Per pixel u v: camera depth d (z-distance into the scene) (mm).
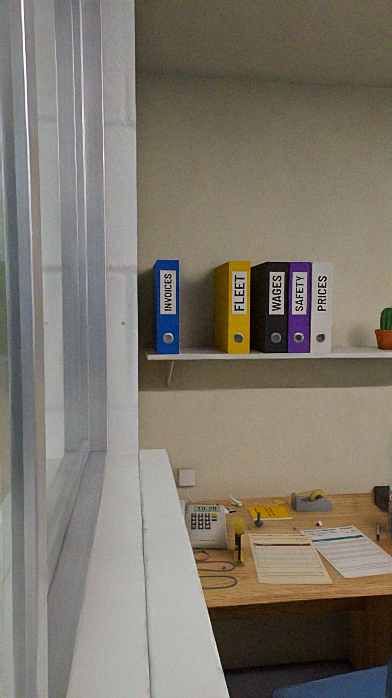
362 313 1993
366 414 2029
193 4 1412
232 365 1933
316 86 1894
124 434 788
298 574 1412
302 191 1919
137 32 1551
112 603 396
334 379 1998
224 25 1511
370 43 1618
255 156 1882
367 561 1491
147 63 1739
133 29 743
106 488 644
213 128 1852
